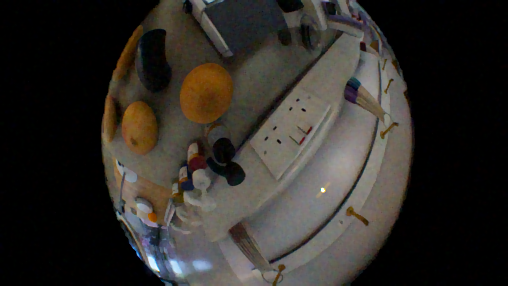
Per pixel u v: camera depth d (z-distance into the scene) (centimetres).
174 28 5.3
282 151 15.4
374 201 6.3
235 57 15.4
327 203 12.8
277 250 13.1
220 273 14.9
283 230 14.8
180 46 8.4
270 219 17.1
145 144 8.1
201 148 18.7
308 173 17.1
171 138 15.5
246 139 28.5
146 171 12.8
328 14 8.7
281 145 15.8
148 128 8.1
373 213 5.3
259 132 19.1
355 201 8.9
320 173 15.8
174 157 17.6
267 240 15.1
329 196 13.2
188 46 9.3
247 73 18.6
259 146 17.9
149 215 24.0
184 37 7.8
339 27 9.6
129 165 7.9
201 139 20.3
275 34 15.6
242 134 26.6
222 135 17.5
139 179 19.6
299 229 13.4
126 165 6.9
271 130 17.9
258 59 17.9
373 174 8.0
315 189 15.2
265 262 9.0
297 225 14.0
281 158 15.0
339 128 16.2
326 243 8.6
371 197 7.2
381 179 6.6
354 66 12.6
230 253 16.6
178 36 6.9
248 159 19.3
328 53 18.2
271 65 20.2
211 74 10.4
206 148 22.2
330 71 16.2
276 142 16.5
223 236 16.9
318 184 15.2
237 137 26.1
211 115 13.6
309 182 16.3
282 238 14.1
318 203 13.8
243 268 13.1
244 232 12.3
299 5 6.5
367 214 6.4
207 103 11.7
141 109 6.4
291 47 19.5
